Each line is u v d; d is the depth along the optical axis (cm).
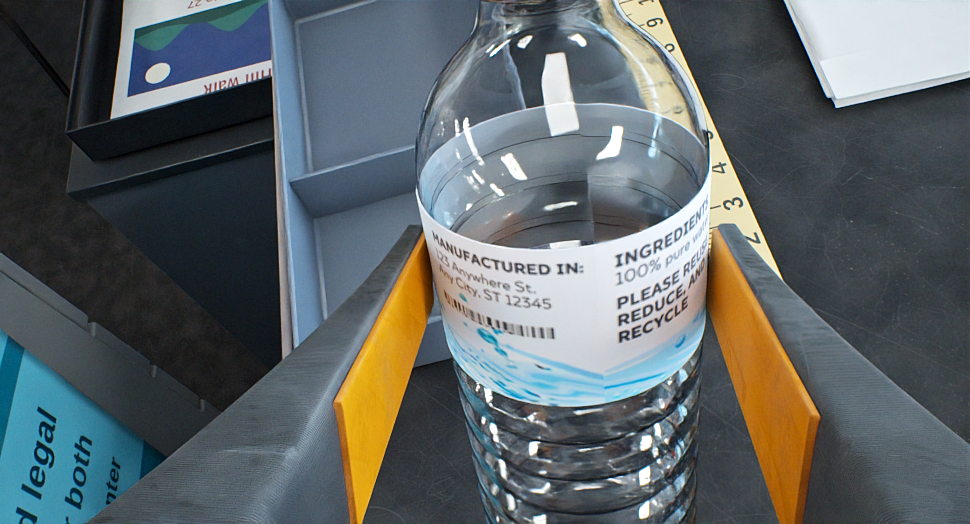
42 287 86.0
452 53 55.8
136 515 8.0
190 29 95.2
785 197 45.2
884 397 9.5
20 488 74.3
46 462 78.9
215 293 109.8
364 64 57.1
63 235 180.0
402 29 58.1
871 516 7.8
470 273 14.2
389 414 12.9
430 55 56.2
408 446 42.5
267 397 10.1
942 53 46.8
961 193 43.1
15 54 217.1
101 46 95.8
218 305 112.6
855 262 42.4
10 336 78.6
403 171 48.5
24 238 182.1
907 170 44.5
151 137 86.3
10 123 203.1
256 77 88.6
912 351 39.5
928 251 41.9
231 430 9.4
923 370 39.0
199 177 88.8
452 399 43.3
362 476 11.2
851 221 43.6
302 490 9.0
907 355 39.5
